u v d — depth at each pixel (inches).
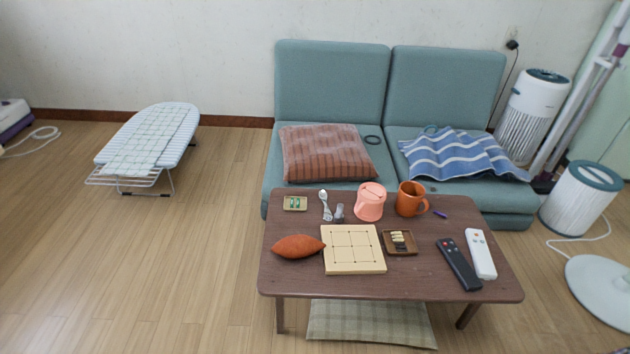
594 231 57.82
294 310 43.74
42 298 43.06
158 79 72.96
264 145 74.57
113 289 44.74
